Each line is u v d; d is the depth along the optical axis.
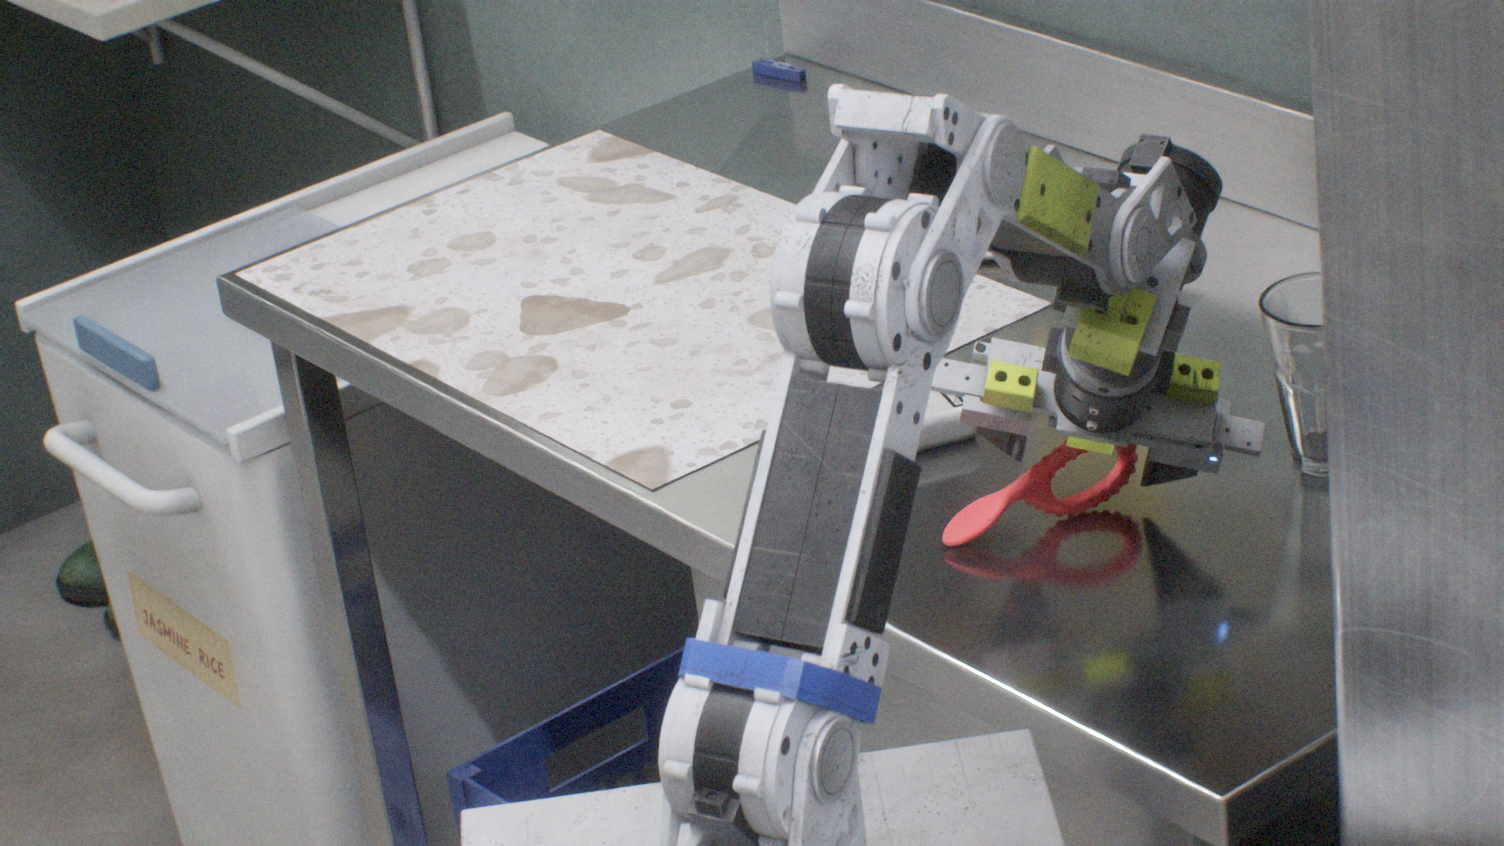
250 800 2.943
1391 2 1.294
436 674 2.837
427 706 2.843
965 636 1.881
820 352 1.541
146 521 2.866
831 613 1.511
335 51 3.530
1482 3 1.253
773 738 1.473
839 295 1.515
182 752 3.045
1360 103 1.331
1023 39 2.526
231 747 2.926
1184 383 1.890
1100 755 1.772
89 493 2.962
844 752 1.507
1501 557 1.362
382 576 2.763
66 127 3.956
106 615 3.781
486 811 1.767
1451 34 1.273
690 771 1.492
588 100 3.137
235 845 3.031
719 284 2.369
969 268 1.560
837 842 1.542
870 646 1.522
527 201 2.558
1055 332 1.870
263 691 2.799
